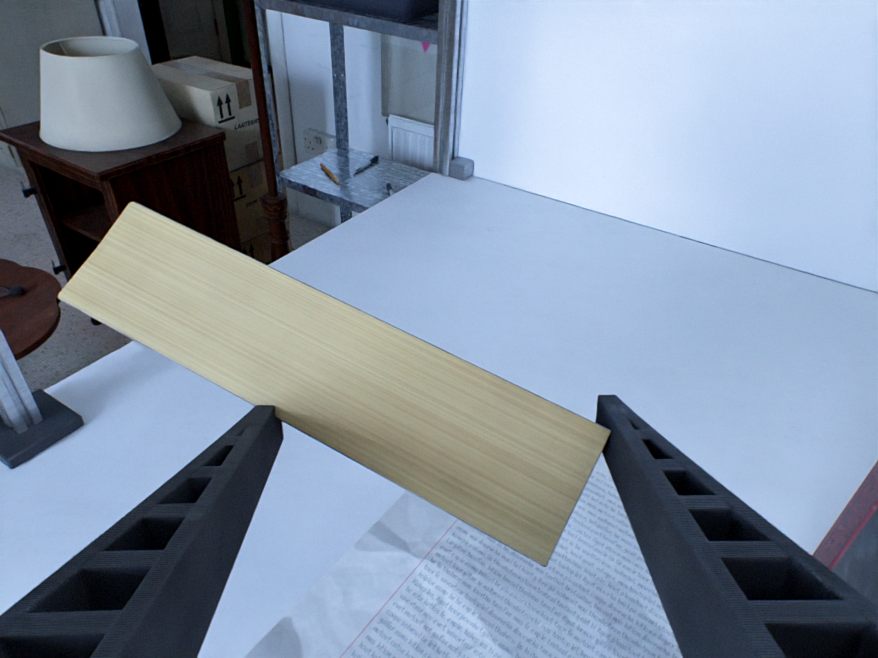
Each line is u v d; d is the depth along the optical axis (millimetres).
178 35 4062
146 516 96
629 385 606
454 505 125
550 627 408
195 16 4121
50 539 444
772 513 492
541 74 861
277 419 136
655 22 755
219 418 545
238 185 1861
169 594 83
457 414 130
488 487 125
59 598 82
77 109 1477
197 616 92
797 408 592
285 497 481
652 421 568
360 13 1369
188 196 1655
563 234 854
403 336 137
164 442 520
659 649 401
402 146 2089
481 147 968
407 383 134
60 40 1557
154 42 2845
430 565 440
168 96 1758
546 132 898
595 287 748
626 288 749
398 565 439
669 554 95
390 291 719
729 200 807
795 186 759
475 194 945
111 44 1624
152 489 481
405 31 1306
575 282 755
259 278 145
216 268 147
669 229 869
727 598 77
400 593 422
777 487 513
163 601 81
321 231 2529
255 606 411
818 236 772
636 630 410
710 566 83
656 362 637
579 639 403
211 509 98
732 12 708
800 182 754
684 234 861
